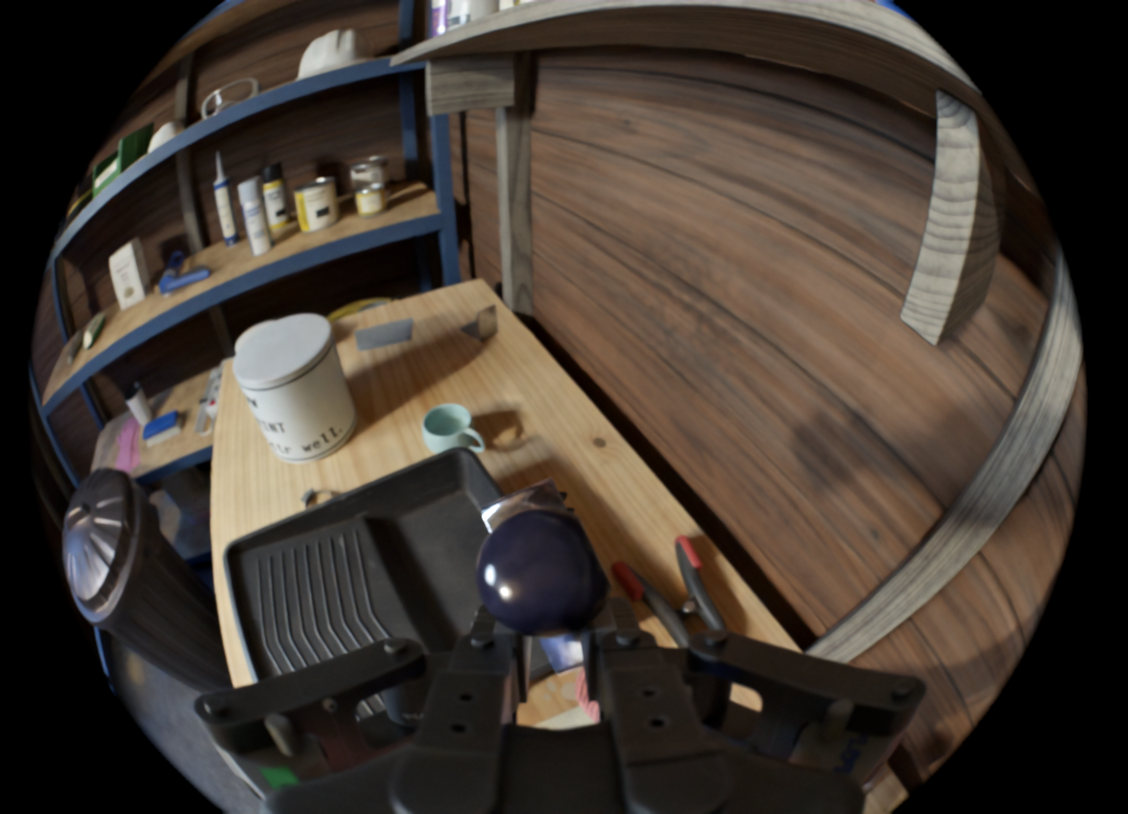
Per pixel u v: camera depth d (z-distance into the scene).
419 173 1.285
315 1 0.695
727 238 0.411
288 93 0.628
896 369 0.285
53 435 0.584
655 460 0.678
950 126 0.070
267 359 0.522
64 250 0.562
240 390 0.716
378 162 1.047
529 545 0.103
